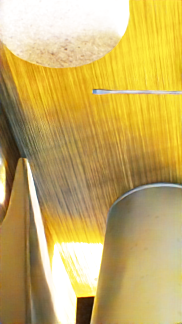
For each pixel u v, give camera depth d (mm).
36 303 135
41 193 456
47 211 473
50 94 379
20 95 381
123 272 382
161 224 402
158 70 361
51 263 482
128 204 433
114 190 449
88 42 311
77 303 732
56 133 406
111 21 300
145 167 428
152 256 380
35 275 143
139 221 411
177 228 398
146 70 361
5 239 146
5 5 295
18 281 133
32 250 147
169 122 393
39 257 158
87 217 476
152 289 357
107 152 418
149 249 386
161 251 381
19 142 414
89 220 479
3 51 354
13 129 404
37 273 147
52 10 296
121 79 367
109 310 365
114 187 447
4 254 141
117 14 297
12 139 403
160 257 377
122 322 348
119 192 451
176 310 341
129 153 418
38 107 388
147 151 416
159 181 439
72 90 376
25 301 127
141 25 336
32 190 173
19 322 122
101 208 467
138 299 355
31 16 299
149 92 356
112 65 359
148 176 436
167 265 371
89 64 360
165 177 436
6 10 297
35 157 425
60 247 511
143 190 436
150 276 366
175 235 393
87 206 466
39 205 462
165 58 353
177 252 380
